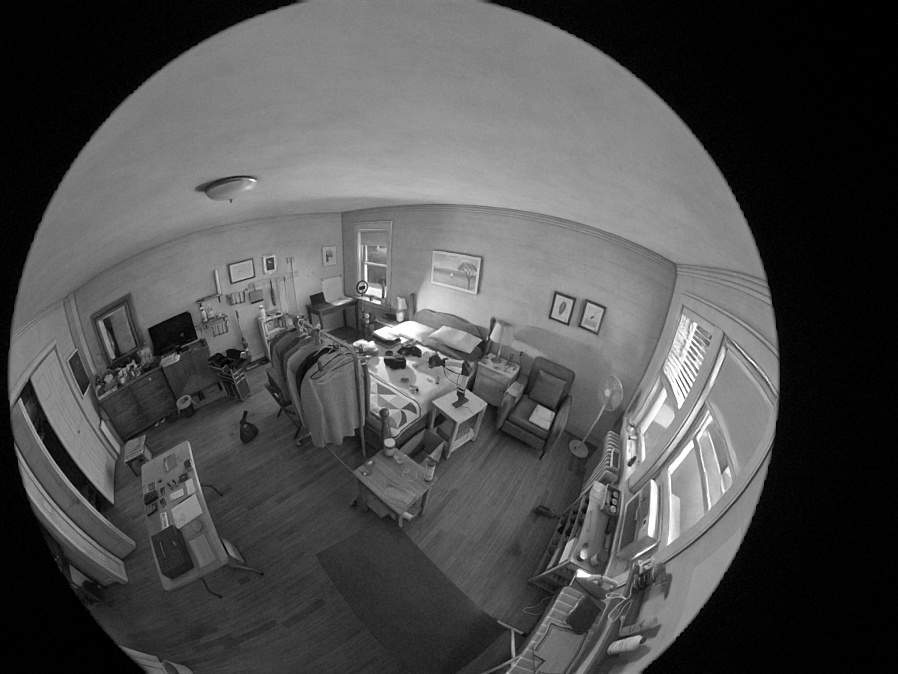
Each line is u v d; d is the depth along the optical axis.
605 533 0.986
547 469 2.254
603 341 2.009
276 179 1.078
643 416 1.517
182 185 0.584
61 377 0.732
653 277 1.274
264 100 0.243
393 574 1.160
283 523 1.767
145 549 1.015
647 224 0.651
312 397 1.447
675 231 0.439
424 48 0.118
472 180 1.236
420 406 2.327
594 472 1.761
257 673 0.490
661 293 1.259
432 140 0.651
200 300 2.823
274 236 3.371
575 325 2.210
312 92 0.268
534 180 0.898
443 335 3.070
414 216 3.087
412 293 3.686
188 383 2.807
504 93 0.232
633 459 1.243
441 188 1.654
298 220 3.528
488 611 1.126
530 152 0.556
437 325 3.602
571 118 0.220
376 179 1.422
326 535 1.728
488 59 0.117
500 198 1.665
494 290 2.797
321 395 1.538
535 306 2.494
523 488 2.093
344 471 2.318
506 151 0.621
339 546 1.307
